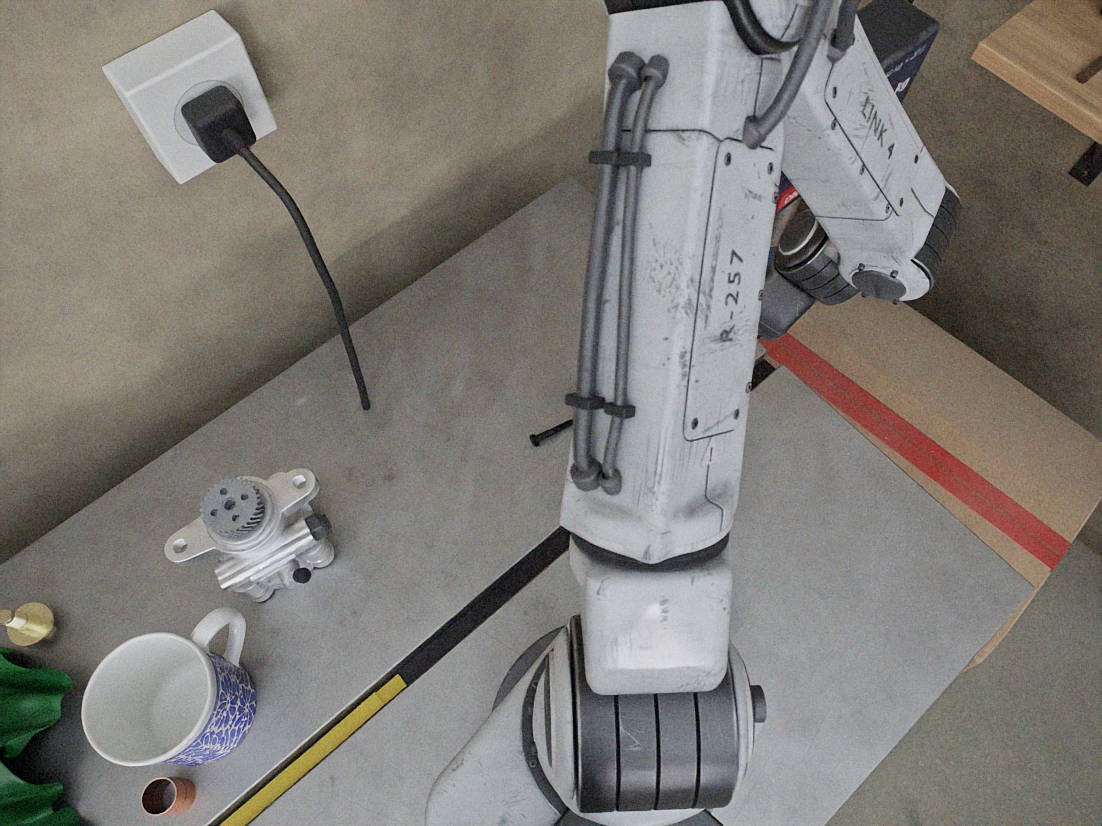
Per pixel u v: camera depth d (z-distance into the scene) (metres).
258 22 0.564
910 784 1.289
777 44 0.256
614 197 0.271
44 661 0.626
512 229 0.807
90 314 0.644
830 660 0.633
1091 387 1.237
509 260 0.791
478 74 0.755
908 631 0.643
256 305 0.771
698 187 0.250
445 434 0.711
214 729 0.545
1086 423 1.287
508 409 0.723
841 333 1.087
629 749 0.302
